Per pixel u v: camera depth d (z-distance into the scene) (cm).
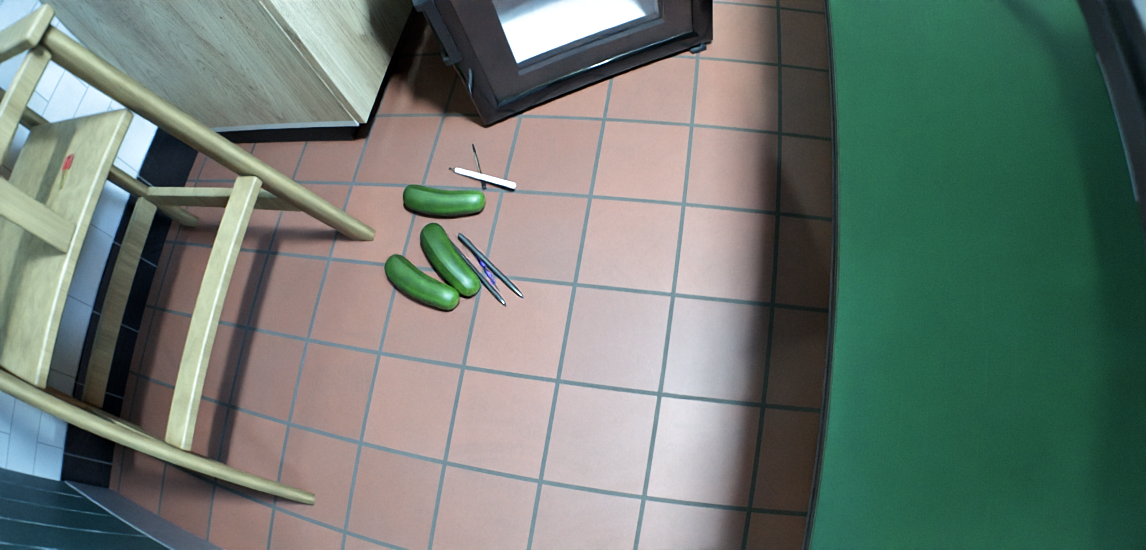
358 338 102.4
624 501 87.0
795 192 98.3
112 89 55.2
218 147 72.3
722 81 107.6
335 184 114.1
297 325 105.3
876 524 59.2
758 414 88.0
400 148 114.1
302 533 92.4
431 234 101.2
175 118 64.4
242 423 100.8
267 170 82.0
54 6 72.2
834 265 73.5
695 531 83.9
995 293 64.8
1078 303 61.8
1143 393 55.6
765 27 110.4
